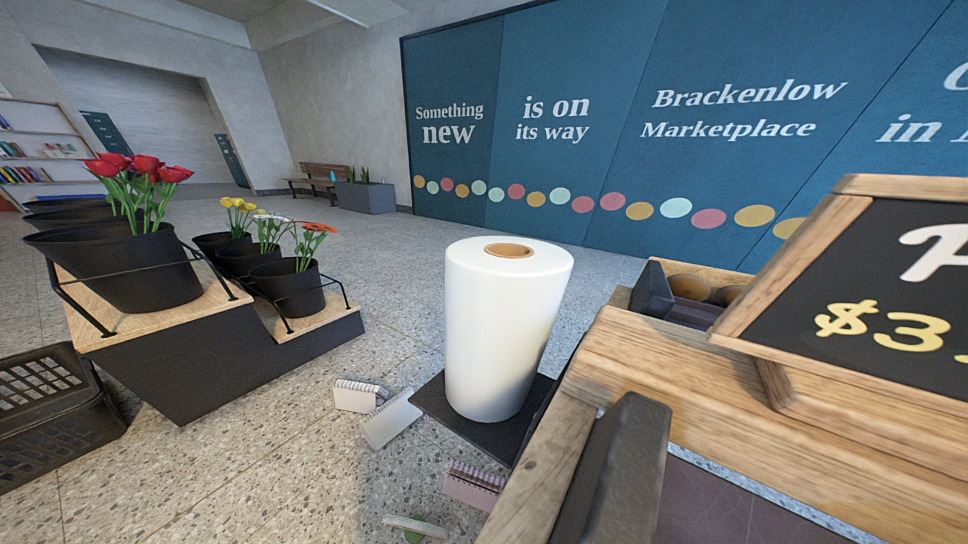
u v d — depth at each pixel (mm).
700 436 116
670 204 2141
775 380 110
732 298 312
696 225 2113
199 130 5939
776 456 102
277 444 742
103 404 684
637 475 79
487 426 224
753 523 100
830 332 100
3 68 2734
